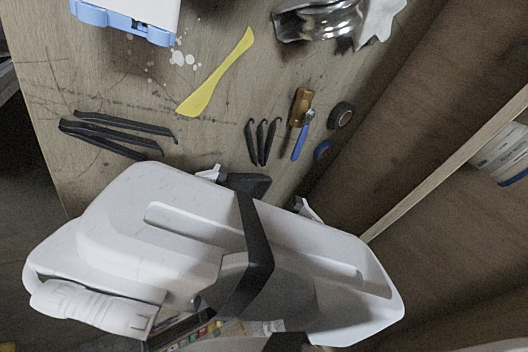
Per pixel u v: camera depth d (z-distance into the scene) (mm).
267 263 75
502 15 306
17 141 766
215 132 298
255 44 234
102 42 158
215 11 188
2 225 956
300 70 300
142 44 175
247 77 261
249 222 99
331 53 308
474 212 358
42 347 2140
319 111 401
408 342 406
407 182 457
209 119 276
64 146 196
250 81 268
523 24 287
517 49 296
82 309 57
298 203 179
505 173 236
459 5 352
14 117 710
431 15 372
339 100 412
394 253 486
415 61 426
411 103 440
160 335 3212
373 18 245
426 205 426
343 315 85
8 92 332
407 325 460
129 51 173
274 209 135
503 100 317
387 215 318
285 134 395
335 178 624
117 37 161
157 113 230
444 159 396
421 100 423
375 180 521
